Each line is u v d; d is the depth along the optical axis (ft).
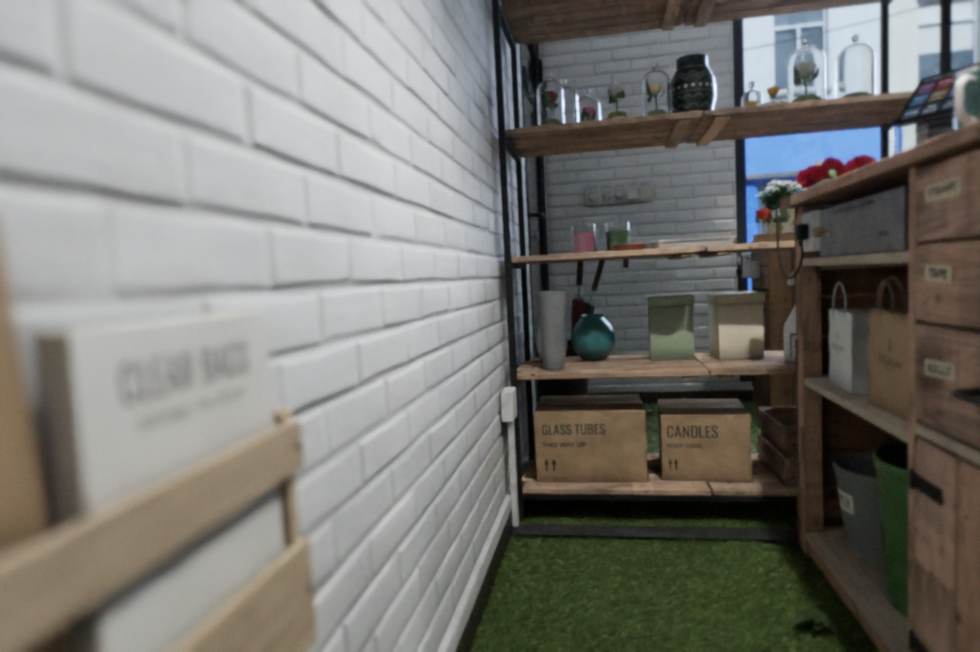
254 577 1.554
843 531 5.316
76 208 1.255
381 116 3.051
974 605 2.852
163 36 1.543
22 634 0.908
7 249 1.108
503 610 4.826
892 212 3.518
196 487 1.300
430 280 3.844
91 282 1.298
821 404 5.233
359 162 2.741
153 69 1.489
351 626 2.486
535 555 5.707
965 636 2.934
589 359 6.989
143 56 1.457
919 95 4.827
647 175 11.585
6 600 0.886
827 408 5.365
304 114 2.268
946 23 5.420
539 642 4.325
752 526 6.029
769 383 10.165
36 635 0.930
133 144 1.416
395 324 3.139
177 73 1.573
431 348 3.761
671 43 11.319
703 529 5.926
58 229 1.214
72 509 1.070
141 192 1.434
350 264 2.617
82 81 1.288
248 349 1.564
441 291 4.043
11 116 1.122
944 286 3.008
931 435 3.187
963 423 2.885
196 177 1.637
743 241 11.460
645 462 6.401
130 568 1.115
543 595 4.914
